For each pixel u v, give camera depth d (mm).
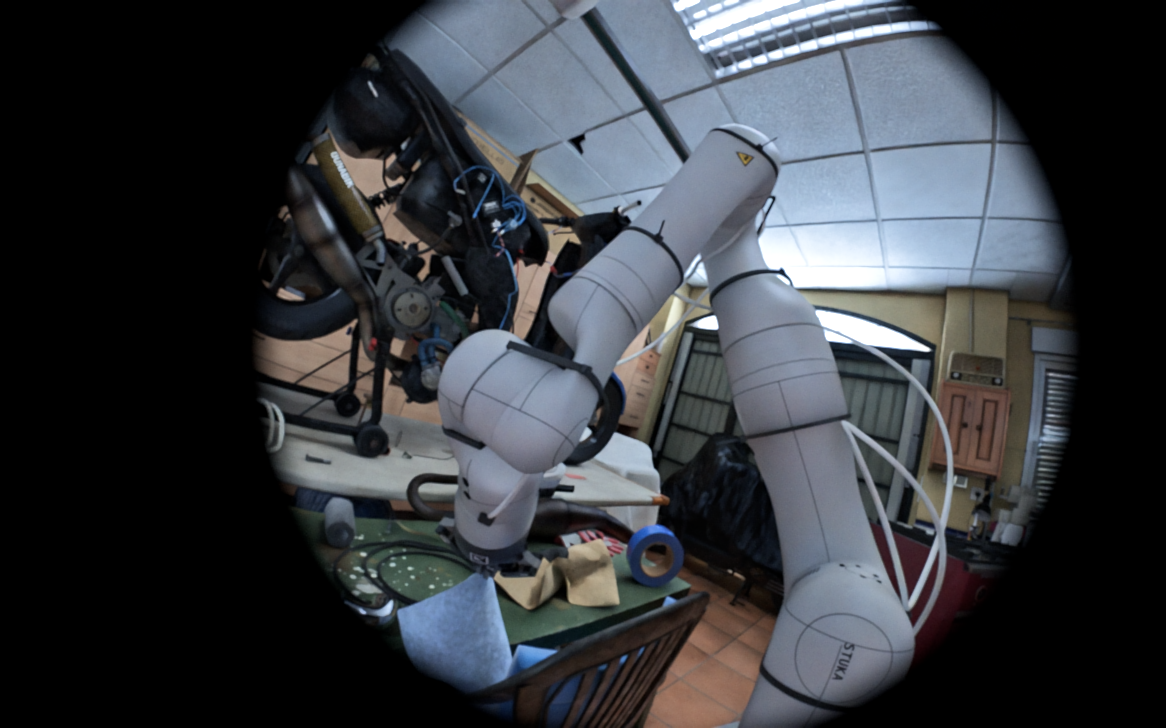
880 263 2637
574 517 927
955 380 2252
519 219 1199
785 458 276
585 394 230
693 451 3594
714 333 3861
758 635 1966
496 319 1136
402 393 1927
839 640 188
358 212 804
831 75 1412
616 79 1772
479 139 2116
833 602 200
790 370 267
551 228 2620
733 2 1259
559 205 2550
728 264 360
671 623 508
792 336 277
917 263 2473
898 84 1333
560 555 679
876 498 233
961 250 2164
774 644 209
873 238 2387
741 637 1901
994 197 1665
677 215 298
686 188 310
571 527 916
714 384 3722
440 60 1869
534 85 1943
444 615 386
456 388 216
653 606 752
